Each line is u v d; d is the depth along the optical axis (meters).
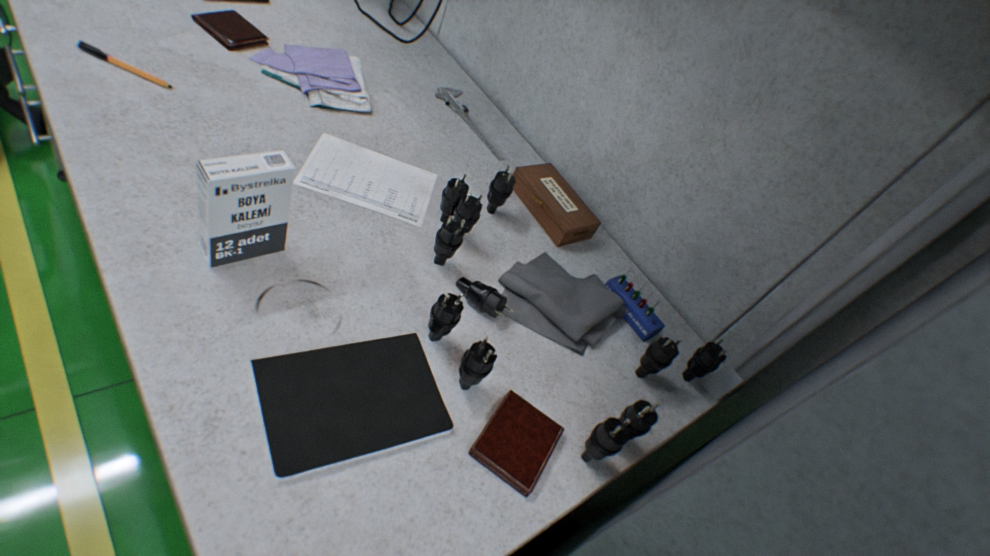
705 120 0.875
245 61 1.012
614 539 0.630
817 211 0.779
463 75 1.272
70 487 1.151
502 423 0.693
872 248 0.691
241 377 0.628
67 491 1.145
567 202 1.009
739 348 0.923
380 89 1.111
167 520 1.175
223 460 0.565
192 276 0.689
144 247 0.691
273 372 0.635
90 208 0.699
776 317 0.861
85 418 1.244
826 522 0.429
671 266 0.988
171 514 1.184
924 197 0.680
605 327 0.876
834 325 0.797
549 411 0.749
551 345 0.828
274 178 0.654
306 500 0.568
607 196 1.063
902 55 0.664
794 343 0.797
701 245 0.932
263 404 0.608
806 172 0.778
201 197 0.639
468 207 0.844
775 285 0.854
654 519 0.573
